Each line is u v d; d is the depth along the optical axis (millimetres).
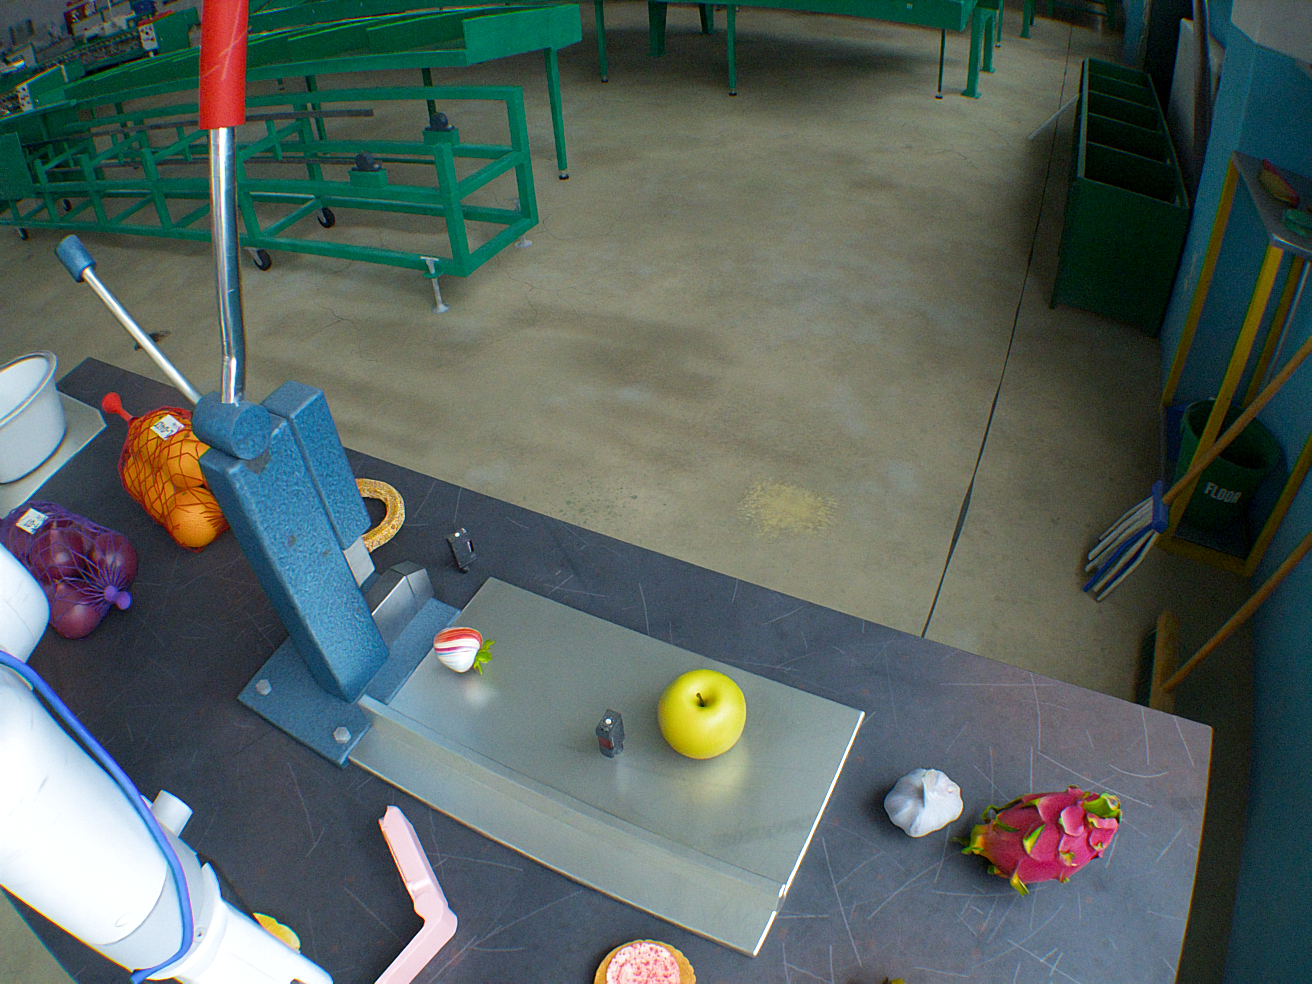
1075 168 2772
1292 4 1372
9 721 228
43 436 1025
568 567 857
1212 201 1990
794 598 814
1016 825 562
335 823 650
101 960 530
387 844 637
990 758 671
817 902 592
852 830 635
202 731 716
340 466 632
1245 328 1442
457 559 835
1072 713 694
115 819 266
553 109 3474
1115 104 3278
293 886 604
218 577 865
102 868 251
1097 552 1835
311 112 2879
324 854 628
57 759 242
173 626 813
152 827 285
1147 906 549
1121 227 2425
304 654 693
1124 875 573
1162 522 1600
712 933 568
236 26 405
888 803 622
